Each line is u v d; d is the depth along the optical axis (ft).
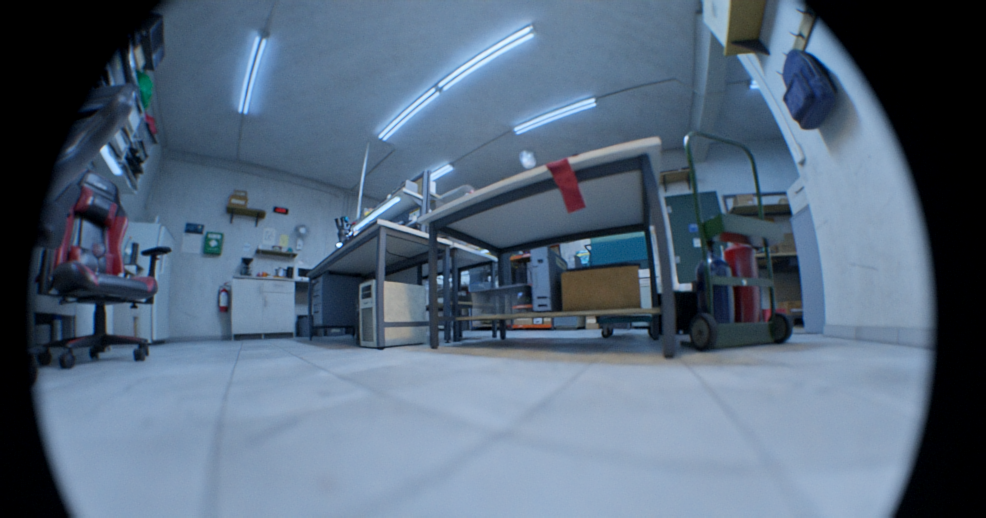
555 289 4.010
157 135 3.178
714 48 2.599
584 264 11.839
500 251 6.447
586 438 0.810
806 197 2.215
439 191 14.991
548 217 4.390
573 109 7.575
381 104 7.133
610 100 6.800
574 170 2.781
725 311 2.367
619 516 0.399
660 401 1.063
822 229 1.787
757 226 1.900
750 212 6.720
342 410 1.134
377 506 0.476
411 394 1.493
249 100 4.683
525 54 5.248
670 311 2.192
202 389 1.117
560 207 3.935
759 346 2.184
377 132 8.751
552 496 0.514
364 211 7.766
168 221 5.345
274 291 9.086
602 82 5.987
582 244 12.402
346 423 0.971
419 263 6.908
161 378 1.140
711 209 8.073
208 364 2.050
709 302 2.407
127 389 0.697
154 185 4.309
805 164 1.730
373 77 5.734
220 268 7.812
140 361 1.609
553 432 0.894
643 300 9.072
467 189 14.938
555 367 2.269
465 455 0.757
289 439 0.739
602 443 0.754
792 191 2.630
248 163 8.015
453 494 0.544
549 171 2.856
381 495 0.517
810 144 1.404
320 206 12.026
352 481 0.560
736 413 0.717
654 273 4.175
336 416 1.043
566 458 0.692
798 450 0.340
